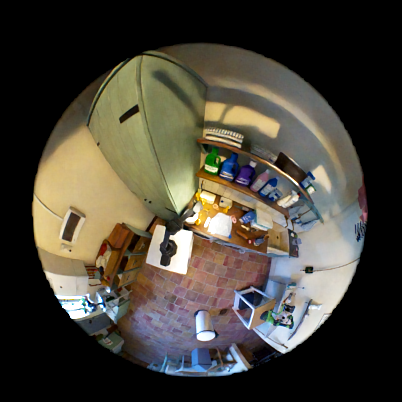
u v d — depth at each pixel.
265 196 0.606
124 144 0.187
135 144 0.184
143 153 0.221
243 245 0.730
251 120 0.249
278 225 0.934
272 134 0.249
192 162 0.575
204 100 0.209
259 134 0.306
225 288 1.045
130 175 0.434
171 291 0.957
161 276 1.098
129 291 0.681
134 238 1.111
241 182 0.603
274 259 1.145
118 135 0.138
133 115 0.078
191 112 0.227
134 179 0.466
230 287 1.051
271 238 0.989
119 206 0.727
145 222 1.384
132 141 0.172
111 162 0.357
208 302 0.876
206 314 0.649
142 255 1.102
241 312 0.659
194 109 0.223
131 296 0.669
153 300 0.767
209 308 0.793
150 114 0.103
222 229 0.813
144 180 0.416
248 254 1.426
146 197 0.732
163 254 0.625
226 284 1.093
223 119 0.323
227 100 0.183
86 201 0.270
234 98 0.153
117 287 0.440
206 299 0.915
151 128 0.145
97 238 0.428
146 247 1.188
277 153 0.335
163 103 0.098
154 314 0.555
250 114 0.215
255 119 0.229
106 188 0.479
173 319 0.565
